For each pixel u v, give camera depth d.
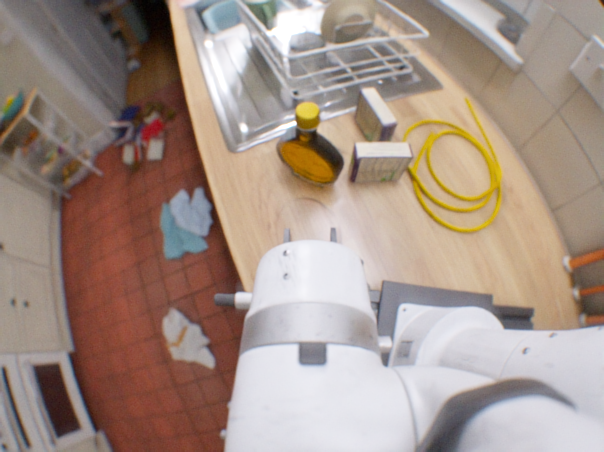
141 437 1.003
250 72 0.501
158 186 1.477
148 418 1.049
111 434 0.995
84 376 1.118
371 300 0.304
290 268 0.145
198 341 1.127
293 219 0.384
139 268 1.324
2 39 0.409
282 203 0.393
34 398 0.634
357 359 0.097
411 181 0.392
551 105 0.261
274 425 0.075
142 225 1.404
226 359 1.154
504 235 0.353
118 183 1.520
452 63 0.445
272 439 0.071
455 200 0.378
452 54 0.428
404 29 0.517
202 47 0.549
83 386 1.095
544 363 0.080
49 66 0.804
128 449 0.966
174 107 1.692
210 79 0.495
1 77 0.584
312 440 0.069
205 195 1.430
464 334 0.192
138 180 1.508
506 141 0.408
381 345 0.126
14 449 0.311
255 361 0.100
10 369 0.575
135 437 1.000
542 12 0.167
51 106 1.007
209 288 1.268
